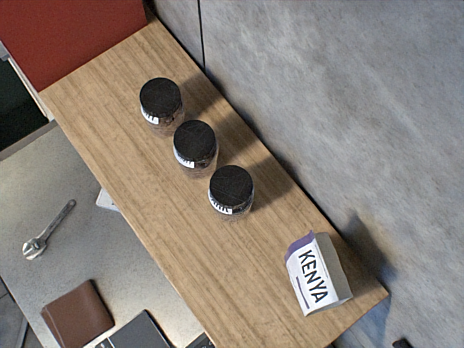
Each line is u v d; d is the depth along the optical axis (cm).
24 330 229.1
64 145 163.6
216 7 67.4
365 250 74.5
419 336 76.9
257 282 75.6
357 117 53.2
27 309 146.9
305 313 71.2
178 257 76.9
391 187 56.1
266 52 62.6
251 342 72.8
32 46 77.0
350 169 62.3
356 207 67.8
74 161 161.7
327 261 64.5
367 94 48.9
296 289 70.6
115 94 86.1
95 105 85.4
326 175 69.9
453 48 35.9
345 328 73.3
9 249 152.7
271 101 70.8
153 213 79.2
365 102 50.1
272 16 55.7
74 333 142.6
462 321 61.2
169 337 144.0
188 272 76.2
